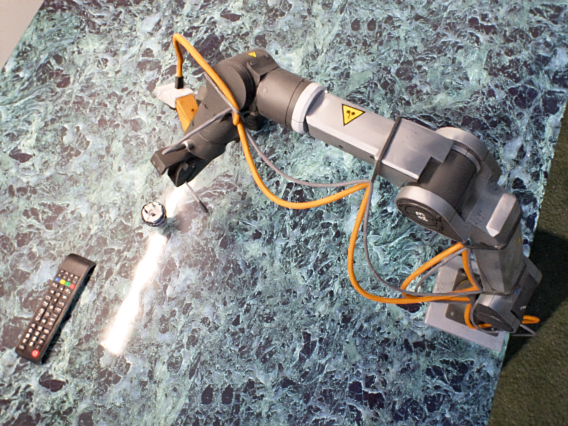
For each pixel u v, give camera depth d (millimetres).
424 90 913
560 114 903
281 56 929
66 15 948
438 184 461
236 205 846
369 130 485
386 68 925
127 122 887
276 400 760
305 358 778
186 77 914
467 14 960
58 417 749
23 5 909
